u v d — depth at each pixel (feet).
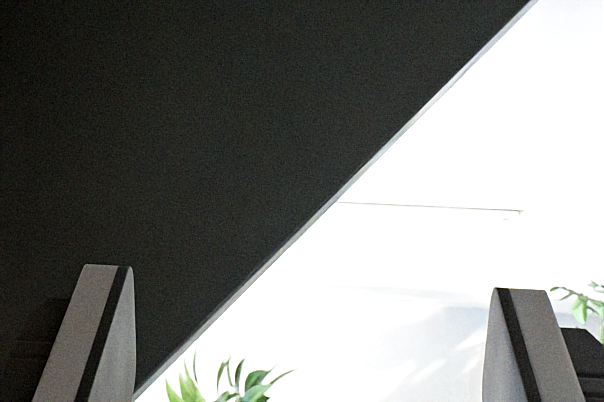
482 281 4.813
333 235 3.231
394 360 6.877
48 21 0.911
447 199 2.548
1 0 0.922
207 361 7.030
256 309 7.064
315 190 0.849
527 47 1.321
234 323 7.063
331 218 2.849
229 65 0.882
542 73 1.430
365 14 0.876
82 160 0.880
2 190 0.883
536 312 0.486
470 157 2.027
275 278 5.466
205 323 0.840
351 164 0.850
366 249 3.567
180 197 0.862
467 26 0.863
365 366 6.892
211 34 0.890
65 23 0.909
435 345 6.864
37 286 0.861
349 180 0.850
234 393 5.419
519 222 2.855
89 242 0.864
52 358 0.463
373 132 0.853
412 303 6.848
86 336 0.478
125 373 0.530
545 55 1.349
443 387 6.800
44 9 0.914
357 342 6.932
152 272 0.851
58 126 0.889
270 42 0.881
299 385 6.919
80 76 0.897
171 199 0.863
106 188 0.872
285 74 0.874
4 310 0.860
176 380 7.029
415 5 0.872
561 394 0.432
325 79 0.868
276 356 6.979
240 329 7.049
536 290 0.503
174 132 0.875
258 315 7.054
